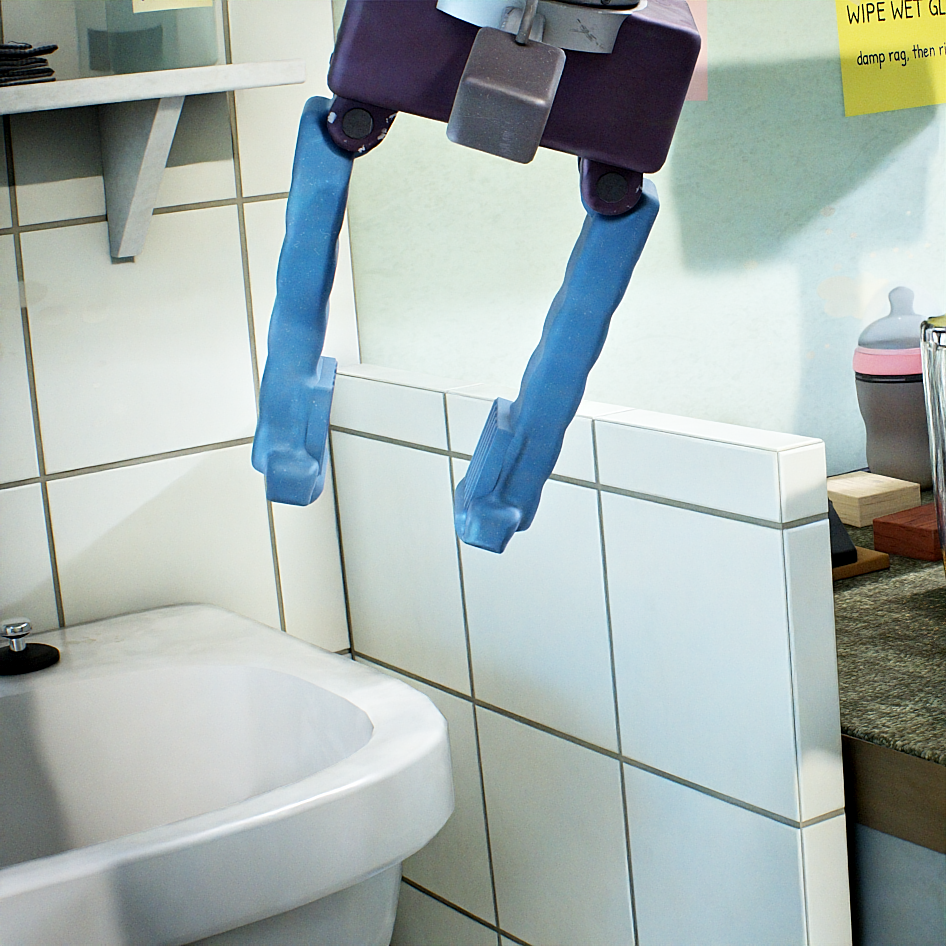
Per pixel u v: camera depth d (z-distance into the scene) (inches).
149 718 46.27
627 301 60.00
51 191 48.69
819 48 63.55
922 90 66.26
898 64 65.53
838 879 41.77
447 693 51.20
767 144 62.64
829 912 41.70
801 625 40.53
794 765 40.86
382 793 38.49
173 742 46.44
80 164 49.09
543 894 49.18
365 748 39.92
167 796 46.41
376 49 23.05
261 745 46.16
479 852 51.26
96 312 49.73
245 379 52.43
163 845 35.20
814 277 64.24
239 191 51.90
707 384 62.05
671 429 42.43
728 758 42.48
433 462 49.88
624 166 23.99
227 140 51.50
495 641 48.95
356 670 44.98
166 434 51.19
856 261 65.24
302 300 24.68
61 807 45.37
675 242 60.86
